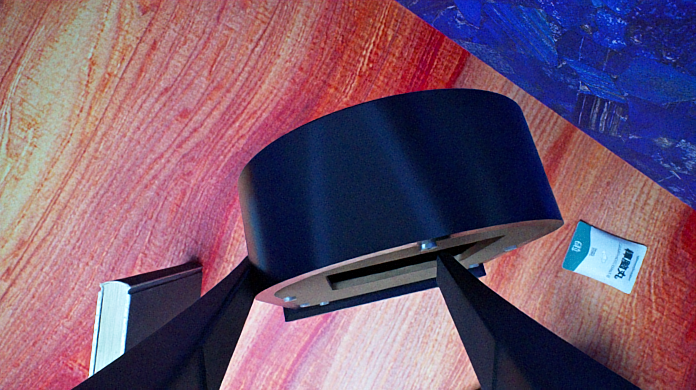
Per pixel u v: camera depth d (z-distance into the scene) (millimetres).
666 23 367
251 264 145
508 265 595
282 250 124
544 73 543
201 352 98
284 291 149
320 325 592
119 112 613
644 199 599
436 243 120
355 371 588
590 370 84
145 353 92
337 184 117
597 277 586
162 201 604
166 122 611
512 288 593
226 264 598
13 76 617
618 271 580
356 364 588
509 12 484
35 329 595
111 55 618
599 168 602
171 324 106
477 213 112
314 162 121
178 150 609
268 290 136
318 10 620
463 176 115
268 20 619
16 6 624
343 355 589
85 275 599
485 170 118
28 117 613
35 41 620
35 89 616
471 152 118
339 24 618
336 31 617
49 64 618
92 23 621
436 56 614
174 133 610
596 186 601
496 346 98
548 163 603
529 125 607
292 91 613
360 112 120
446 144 117
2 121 613
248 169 141
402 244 109
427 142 116
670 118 467
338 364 588
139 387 81
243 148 608
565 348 92
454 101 123
